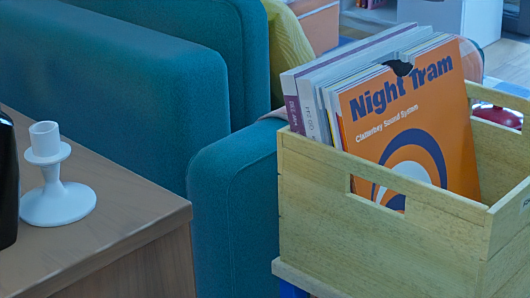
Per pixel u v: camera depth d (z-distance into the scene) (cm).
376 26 358.9
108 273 76.4
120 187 83.7
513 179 132.1
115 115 139.7
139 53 132.5
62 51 145.8
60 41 146.0
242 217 129.8
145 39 137.9
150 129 133.7
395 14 361.5
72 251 73.1
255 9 138.4
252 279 136.1
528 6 346.7
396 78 117.6
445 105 127.3
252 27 138.3
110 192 82.8
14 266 70.9
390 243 109.4
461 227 99.6
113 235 75.5
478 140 134.5
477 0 328.0
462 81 130.5
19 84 163.2
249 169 128.7
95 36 140.8
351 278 117.5
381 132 115.8
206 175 128.0
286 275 126.4
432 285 106.6
